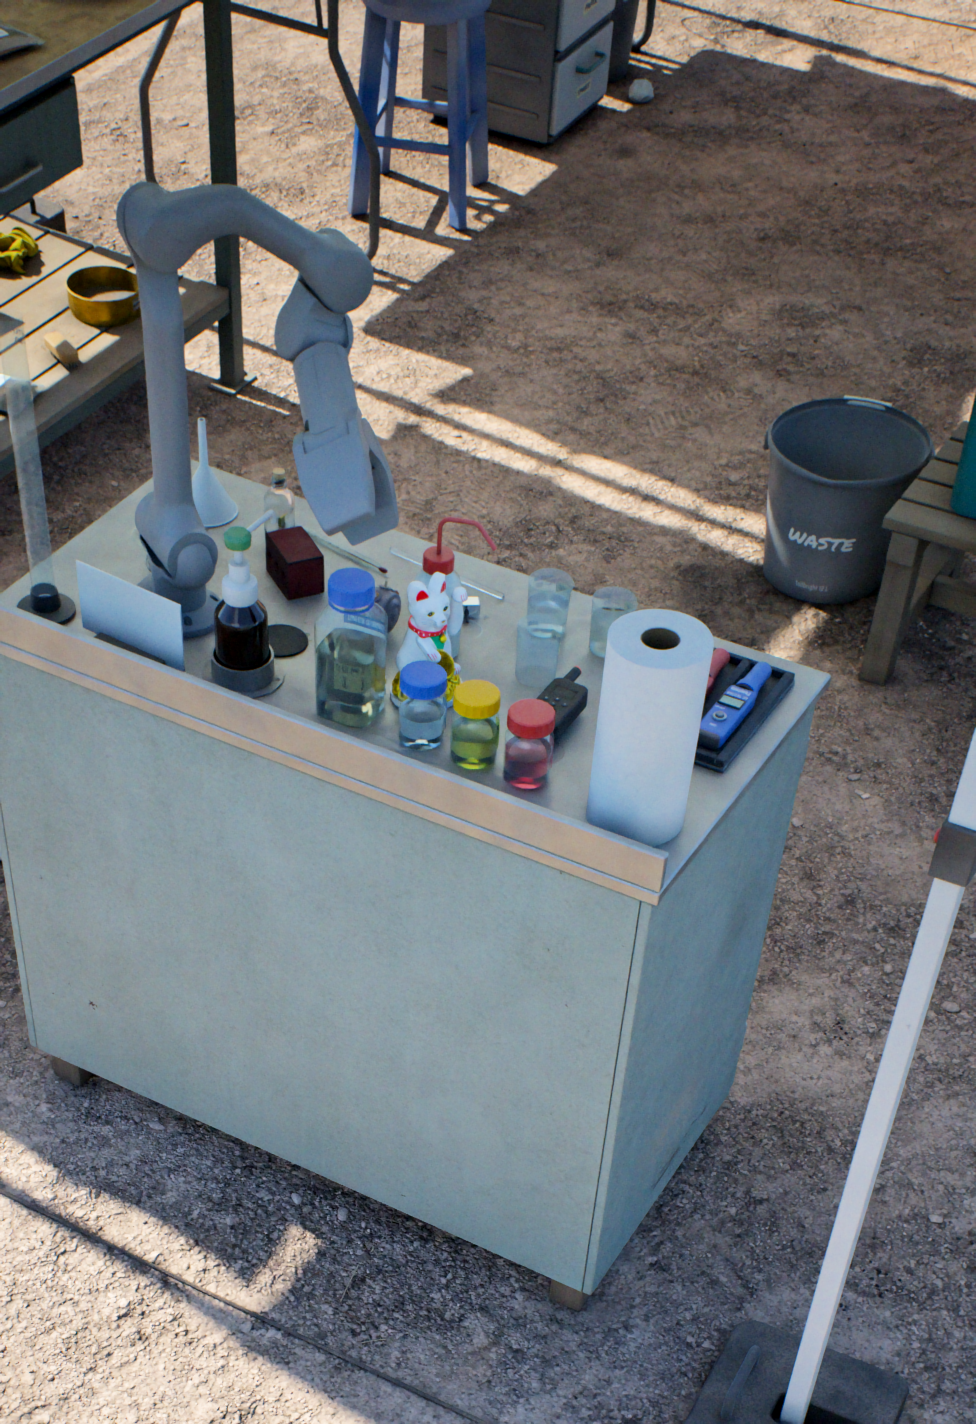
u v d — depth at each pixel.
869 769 3.744
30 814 2.757
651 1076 2.620
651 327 4.822
